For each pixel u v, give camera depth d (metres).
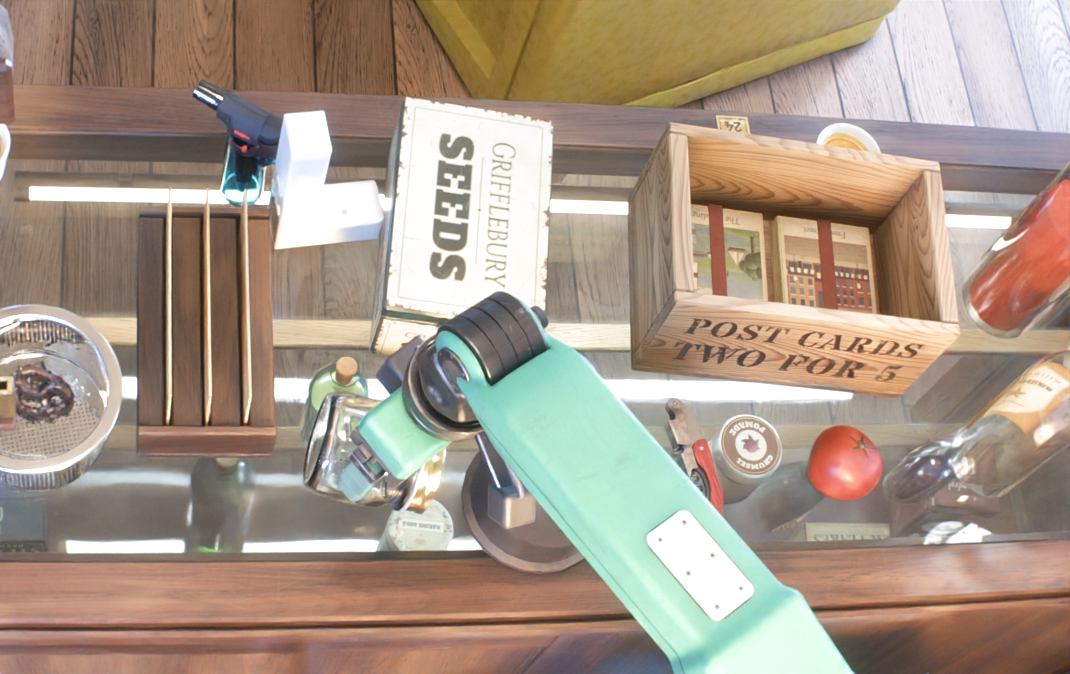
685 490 0.972
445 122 1.410
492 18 2.706
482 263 1.358
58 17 2.726
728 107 2.957
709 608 0.936
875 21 3.024
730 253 1.489
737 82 2.953
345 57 2.819
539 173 1.409
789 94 3.002
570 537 0.987
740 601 0.941
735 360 1.432
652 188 1.443
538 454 0.969
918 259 1.449
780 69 2.998
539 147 1.420
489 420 0.995
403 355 1.119
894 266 1.500
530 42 2.545
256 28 2.804
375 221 1.414
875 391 1.487
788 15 2.812
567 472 0.965
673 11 2.587
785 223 1.517
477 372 0.995
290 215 1.367
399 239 1.351
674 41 2.682
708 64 2.825
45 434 1.304
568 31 2.475
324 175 1.324
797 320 1.365
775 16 2.790
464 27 2.777
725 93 2.969
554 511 0.986
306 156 1.291
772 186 1.484
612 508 0.959
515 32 2.577
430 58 2.857
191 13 2.788
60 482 1.277
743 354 1.420
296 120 1.298
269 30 2.808
